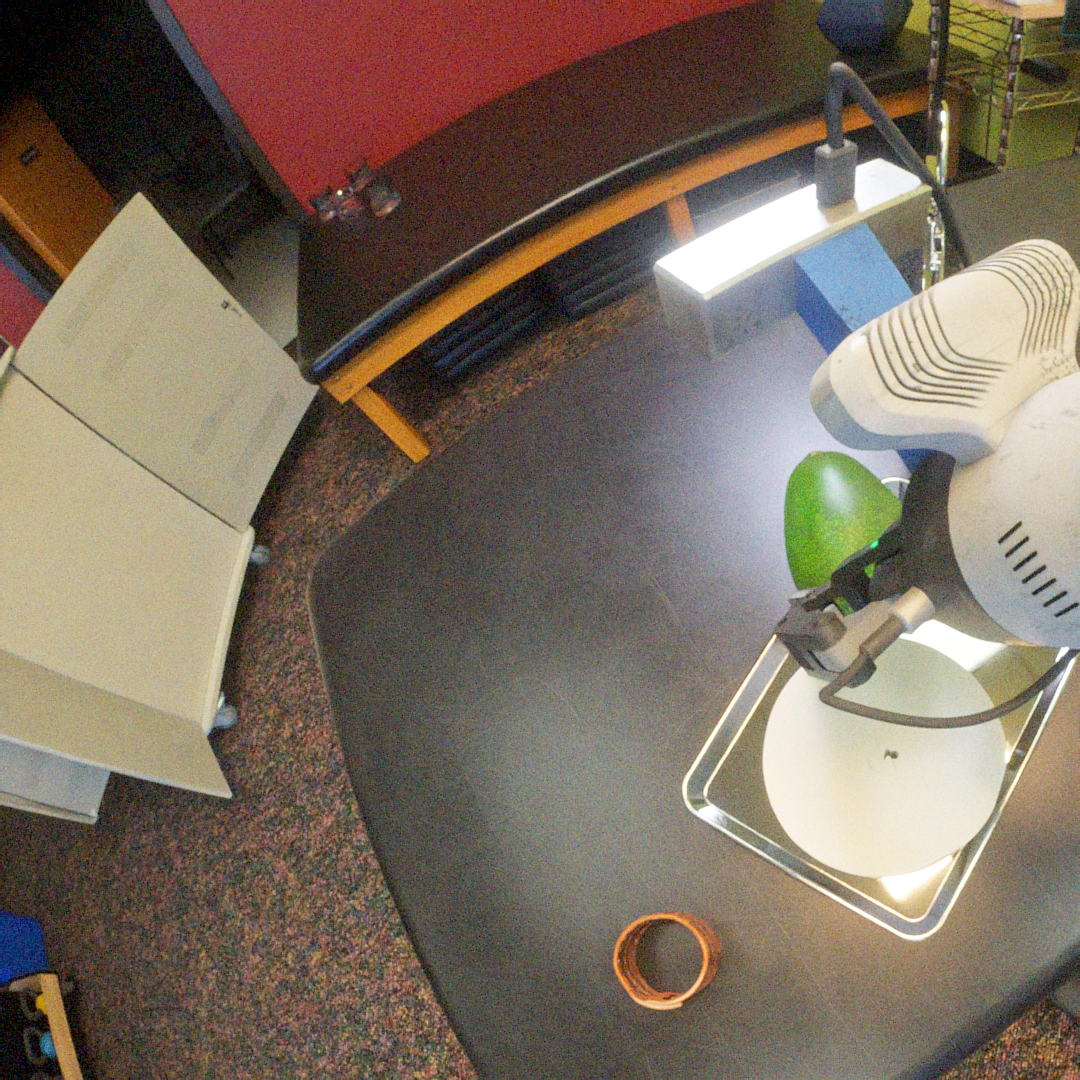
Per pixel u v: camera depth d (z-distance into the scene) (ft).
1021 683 1.457
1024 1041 3.434
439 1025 3.418
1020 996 1.276
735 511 1.603
